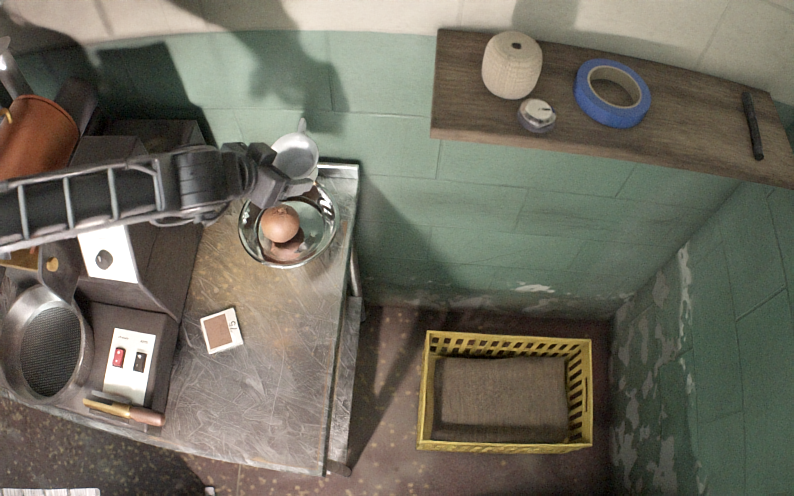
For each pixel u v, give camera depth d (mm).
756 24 633
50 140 654
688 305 1234
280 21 741
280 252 1000
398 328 1797
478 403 1581
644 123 679
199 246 999
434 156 1043
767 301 884
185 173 580
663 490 1184
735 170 658
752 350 916
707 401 1067
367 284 1659
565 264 1441
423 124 956
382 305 1819
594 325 1832
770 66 702
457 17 725
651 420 1350
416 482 1564
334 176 1079
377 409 1667
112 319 829
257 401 871
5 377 692
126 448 1526
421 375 1688
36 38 719
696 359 1155
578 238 1302
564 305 1721
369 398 1683
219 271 977
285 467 822
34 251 665
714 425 1013
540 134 656
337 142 1019
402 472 1577
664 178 1036
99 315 830
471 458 1607
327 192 1016
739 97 729
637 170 1023
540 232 1288
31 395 732
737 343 979
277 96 902
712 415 1031
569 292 1619
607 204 1149
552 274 1505
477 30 744
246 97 904
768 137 695
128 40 757
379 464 1585
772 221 886
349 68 834
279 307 953
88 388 767
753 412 870
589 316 1806
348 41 780
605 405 1699
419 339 1783
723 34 669
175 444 820
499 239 1336
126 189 524
